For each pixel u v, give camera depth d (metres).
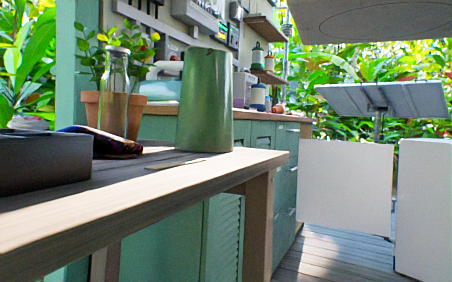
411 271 1.885
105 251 0.832
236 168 0.430
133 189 0.287
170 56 1.337
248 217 0.672
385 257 2.156
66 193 0.267
